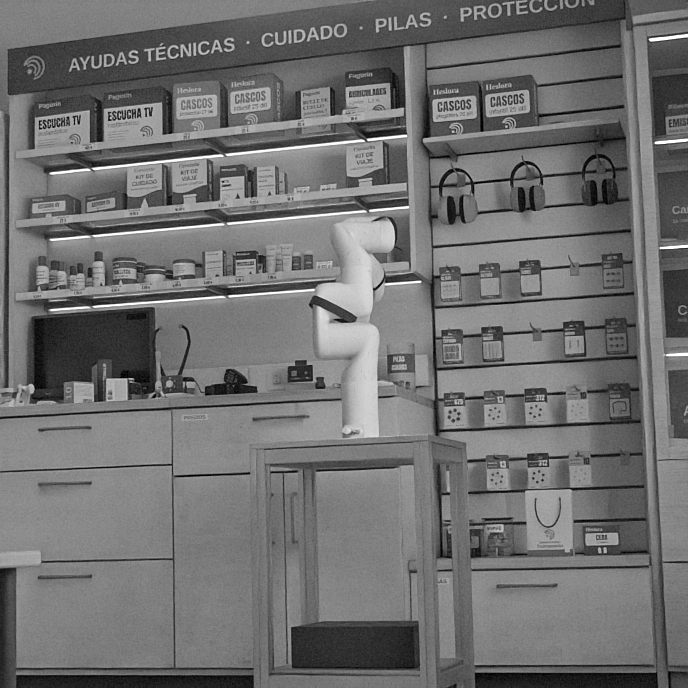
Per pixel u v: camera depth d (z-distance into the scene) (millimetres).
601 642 3930
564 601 3971
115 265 4741
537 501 4110
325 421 4142
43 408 4386
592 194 4387
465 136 4457
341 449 3501
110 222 4833
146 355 4694
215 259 4664
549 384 4475
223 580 4174
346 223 3798
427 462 3424
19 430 4416
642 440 4145
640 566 4340
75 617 4293
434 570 3404
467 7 4429
